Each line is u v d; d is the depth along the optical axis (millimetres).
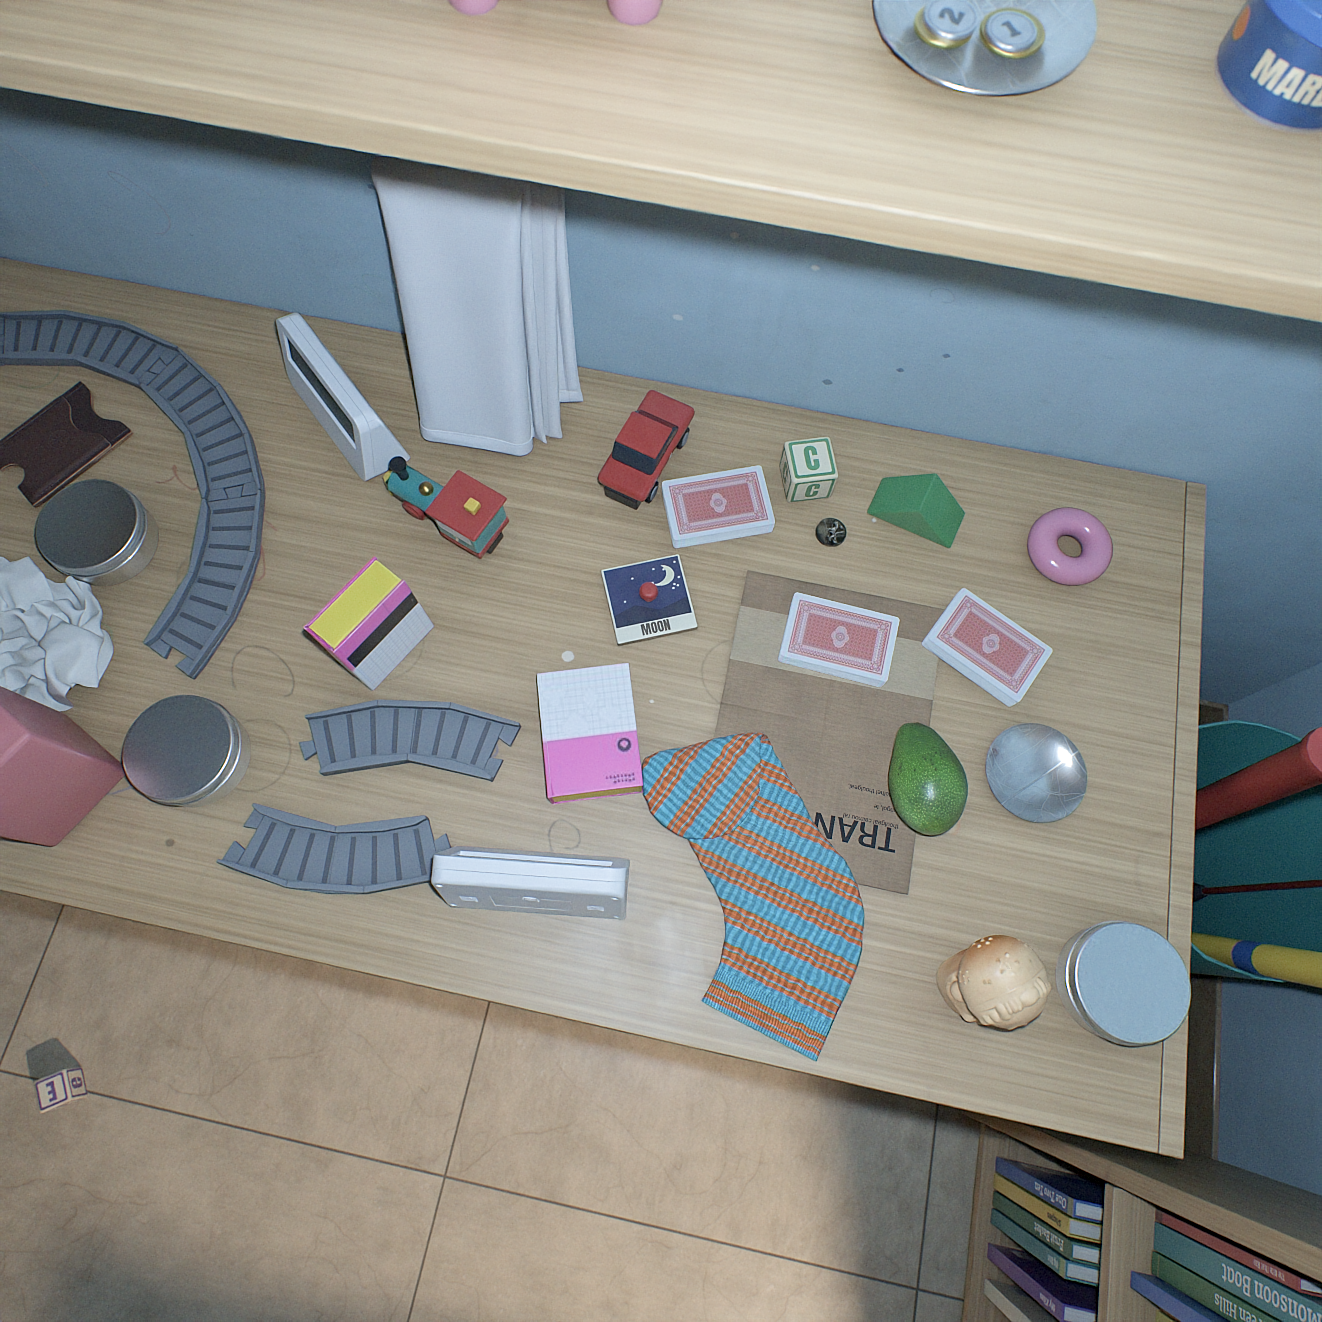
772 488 832
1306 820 1011
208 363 866
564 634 787
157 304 886
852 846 731
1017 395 783
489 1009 1256
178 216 793
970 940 714
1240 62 376
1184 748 763
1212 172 375
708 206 385
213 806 739
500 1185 1191
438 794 744
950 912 720
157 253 848
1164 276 370
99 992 1257
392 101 381
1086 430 807
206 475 822
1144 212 368
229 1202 1181
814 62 391
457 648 782
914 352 760
